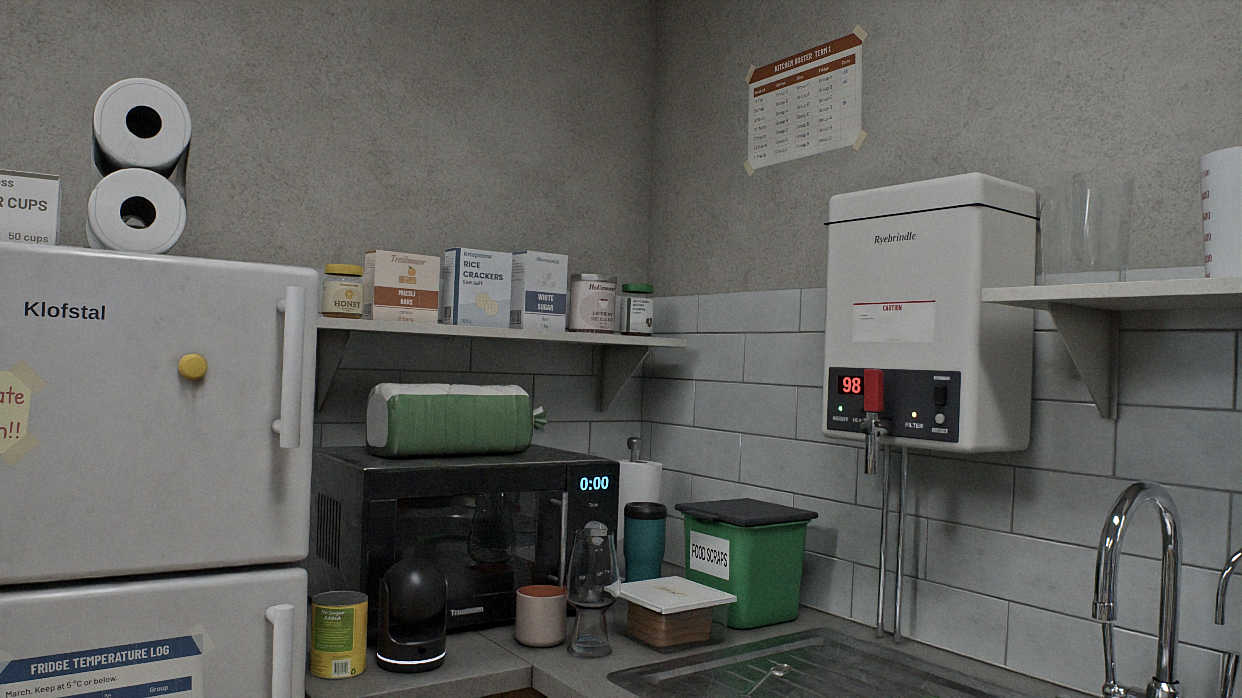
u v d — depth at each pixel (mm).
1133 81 1216
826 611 1620
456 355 1826
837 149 1652
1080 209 1274
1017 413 1283
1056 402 1293
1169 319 1169
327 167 1665
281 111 1613
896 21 1552
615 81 2053
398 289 1625
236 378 1035
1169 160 1175
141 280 973
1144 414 1190
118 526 961
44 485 919
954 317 1243
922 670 1311
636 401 2098
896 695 1219
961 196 1241
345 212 1687
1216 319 1121
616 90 2055
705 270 1942
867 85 1600
